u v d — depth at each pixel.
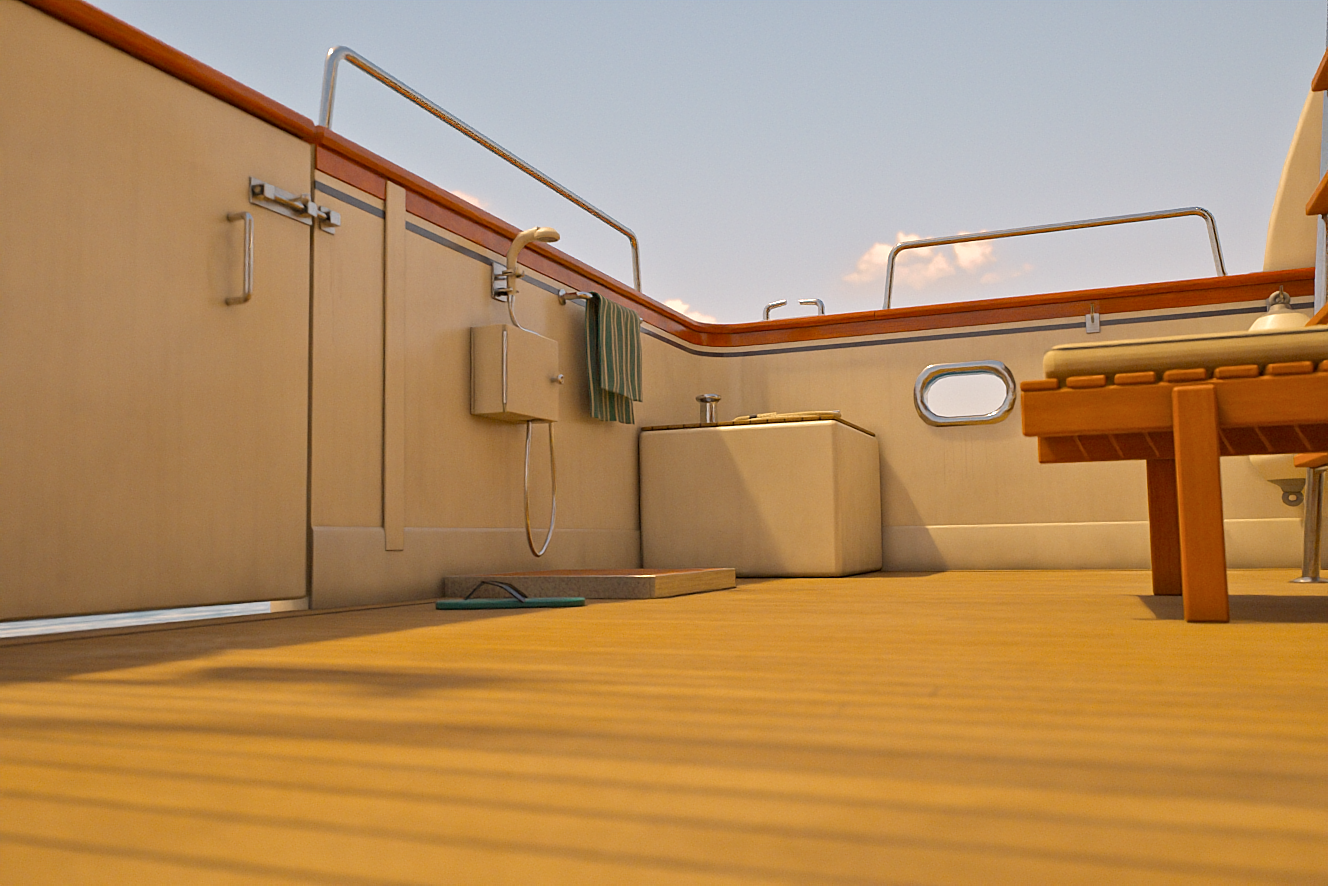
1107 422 1.355
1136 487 3.239
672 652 1.048
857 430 3.247
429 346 2.232
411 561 2.129
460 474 2.317
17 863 0.374
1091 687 0.759
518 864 0.363
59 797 0.473
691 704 0.712
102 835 0.409
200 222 1.671
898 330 3.545
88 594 1.456
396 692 0.795
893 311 3.540
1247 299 3.156
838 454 2.982
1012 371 3.401
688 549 3.116
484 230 2.449
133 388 1.540
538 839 0.393
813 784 0.474
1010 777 0.481
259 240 1.788
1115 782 0.468
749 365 3.740
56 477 1.420
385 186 2.111
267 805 0.452
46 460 1.407
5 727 0.666
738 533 3.061
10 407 1.364
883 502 3.528
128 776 0.515
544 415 2.484
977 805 0.432
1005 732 0.591
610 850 0.377
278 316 1.821
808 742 0.572
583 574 2.185
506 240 2.540
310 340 1.902
